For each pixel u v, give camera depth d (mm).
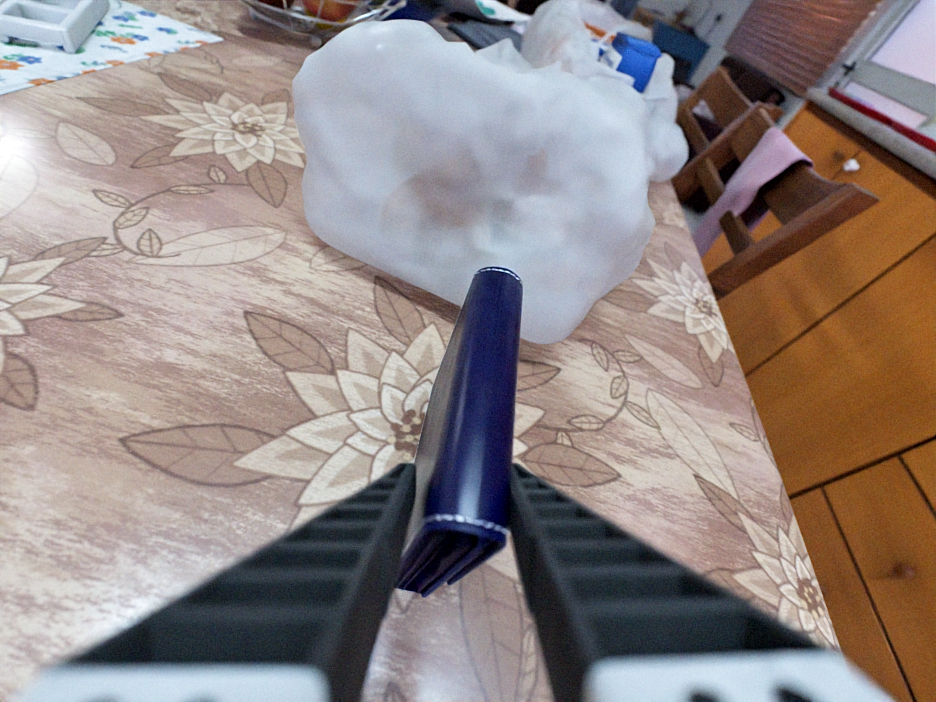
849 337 1035
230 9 556
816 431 1039
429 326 269
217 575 60
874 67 1914
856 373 987
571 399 265
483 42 839
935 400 811
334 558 69
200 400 191
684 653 54
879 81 1862
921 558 750
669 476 247
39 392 172
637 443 257
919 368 858
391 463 200
